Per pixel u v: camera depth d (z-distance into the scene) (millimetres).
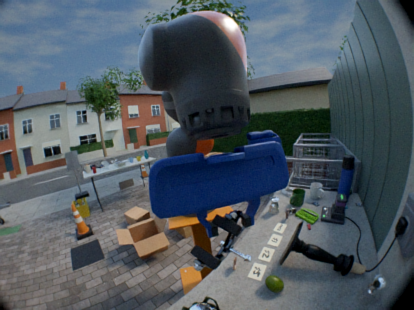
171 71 155
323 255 254
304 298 190
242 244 487
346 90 745
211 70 143
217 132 164
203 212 176
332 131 1710
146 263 1157
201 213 176
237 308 230
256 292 268
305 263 306
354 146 683
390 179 213
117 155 10428
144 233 1513
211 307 216
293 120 2381
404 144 138
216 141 3816
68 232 1476
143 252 1117
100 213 2143
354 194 528
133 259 1197
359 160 572
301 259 329
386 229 163
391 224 144
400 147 161
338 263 208
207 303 240
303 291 213
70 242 1276
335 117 1387
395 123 185
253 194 179
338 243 312
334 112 1439
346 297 114
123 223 1881
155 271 1058
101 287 763
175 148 667
